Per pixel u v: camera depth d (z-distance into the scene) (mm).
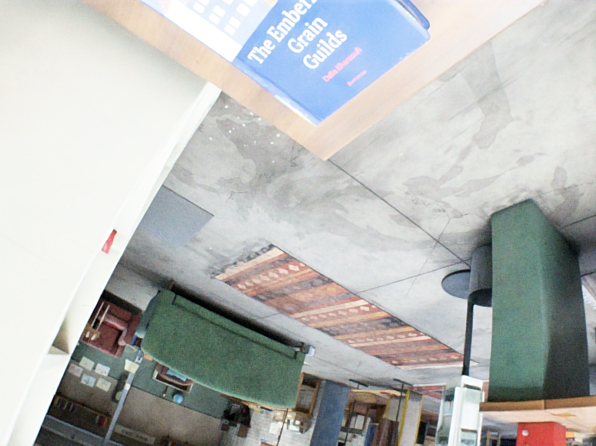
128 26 278
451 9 209
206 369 3453
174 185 2159
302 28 228
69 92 255
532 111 1136
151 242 3028
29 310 195
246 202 2107
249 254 2674
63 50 261
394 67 259
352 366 4858
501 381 1161
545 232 1450
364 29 218
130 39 305
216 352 3614
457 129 1308
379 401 7124
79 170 244
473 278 1796
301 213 2054
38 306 199
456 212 1699
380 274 2410
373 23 213
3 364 174
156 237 2904
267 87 279
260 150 1705
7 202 205
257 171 1843
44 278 207
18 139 221
